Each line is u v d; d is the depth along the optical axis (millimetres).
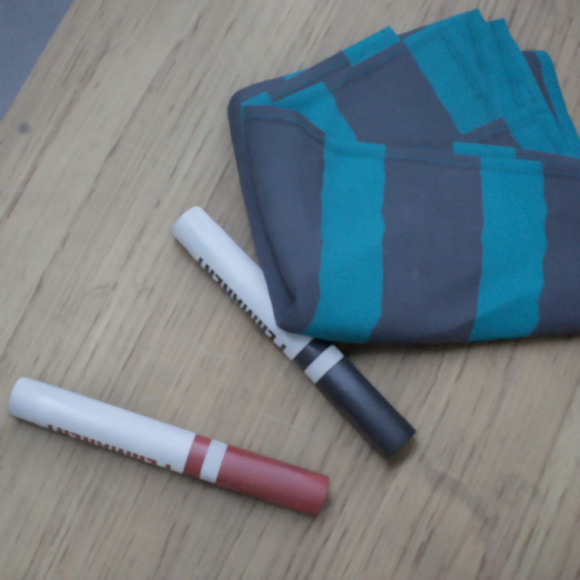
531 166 442
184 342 431
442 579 414
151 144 451
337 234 421
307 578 411
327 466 423
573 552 420
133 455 408
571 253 433
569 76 472
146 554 410
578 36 478
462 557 417
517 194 436
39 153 447
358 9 474
